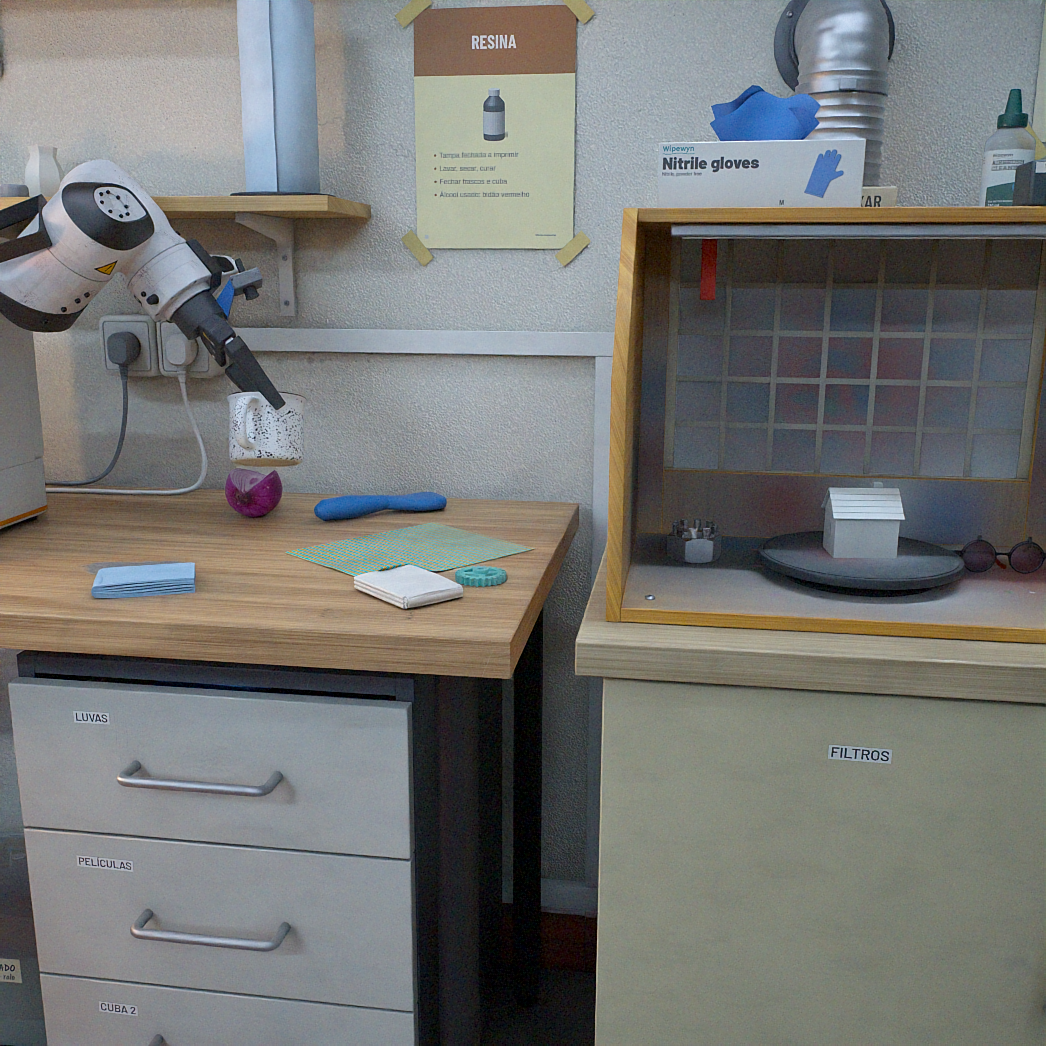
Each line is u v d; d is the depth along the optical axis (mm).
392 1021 1053
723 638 848
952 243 1044
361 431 1513
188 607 991
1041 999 866
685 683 853
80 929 1085
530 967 1540
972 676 801
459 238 1428
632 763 874
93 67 1455
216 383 1529
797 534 1046
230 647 944
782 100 936
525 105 1378
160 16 1427
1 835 1741
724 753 860
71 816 1056
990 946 862
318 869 1027
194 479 1567
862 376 1083
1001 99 1299
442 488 1513
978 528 1087
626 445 878
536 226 1409
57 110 1476
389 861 1014
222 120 1445
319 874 1028
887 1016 890
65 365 1558
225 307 1252
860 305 1069
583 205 1399
